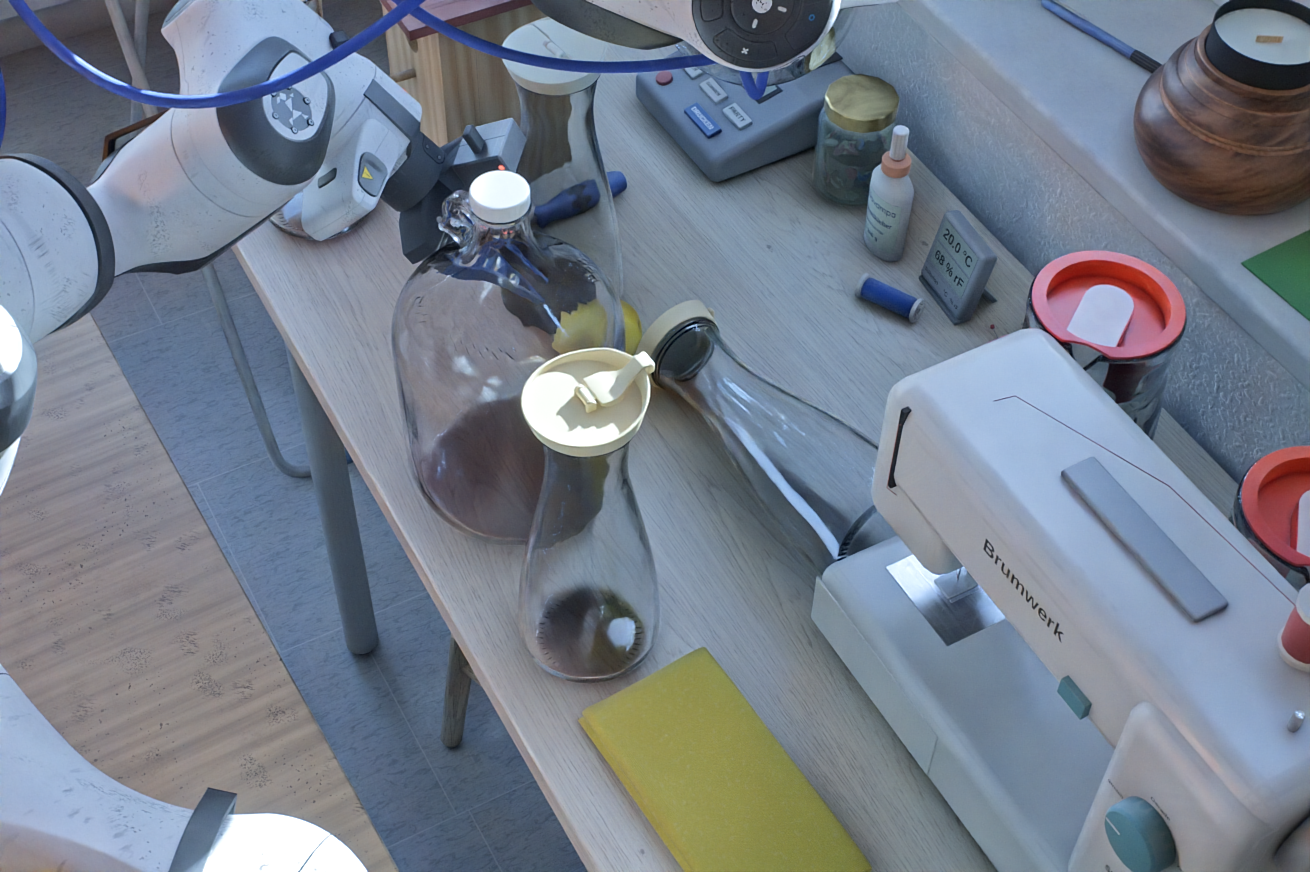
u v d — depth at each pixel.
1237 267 1.283
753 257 1.543
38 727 0.793
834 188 1.575
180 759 1.240
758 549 1.333
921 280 1.523
